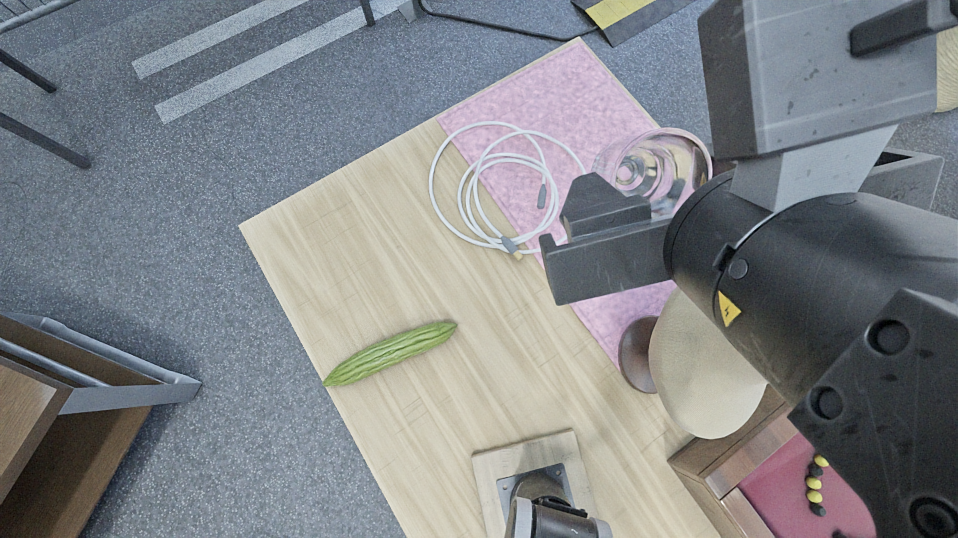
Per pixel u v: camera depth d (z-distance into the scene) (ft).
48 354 3.581
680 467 1.537
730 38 0.312
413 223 1.920
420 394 1.710
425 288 1.835
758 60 0.294
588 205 0.615
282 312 4.247
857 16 0.285
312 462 3.861
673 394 1.198
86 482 3.310
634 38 5.304
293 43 5.189
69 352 3.589
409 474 1.625
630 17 5.303
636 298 1.825
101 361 3.572
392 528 3.722
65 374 3.042
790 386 0.303
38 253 4.378
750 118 0.312
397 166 2.001
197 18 5.276
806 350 0.282
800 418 0.248
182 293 4.285
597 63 2.174
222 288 4.307
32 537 3.198
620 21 5.275
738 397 1.108
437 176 1.990
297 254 1.869
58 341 3.613
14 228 4.451
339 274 1.846
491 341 1.775
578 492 1.579
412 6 5.368
